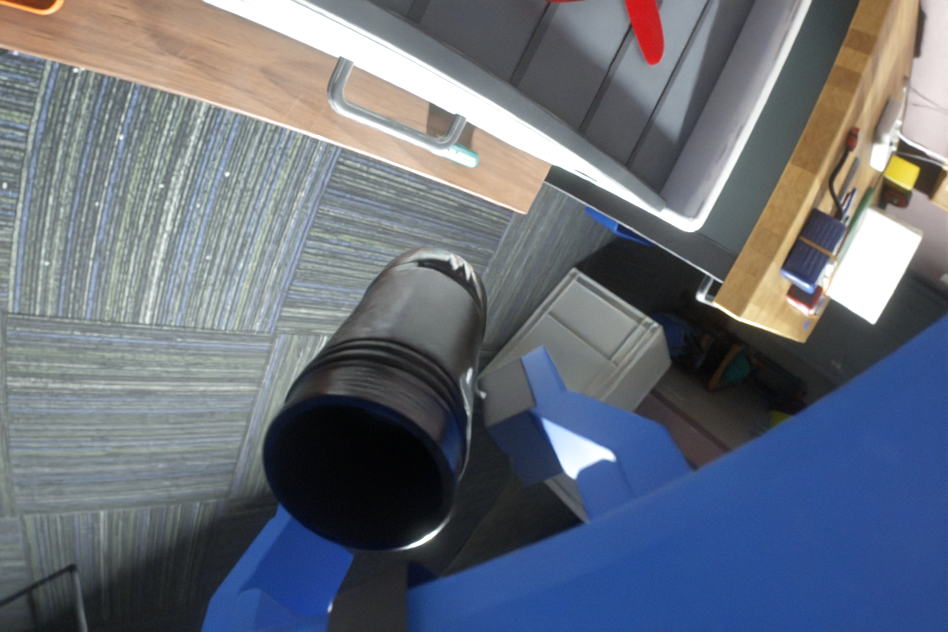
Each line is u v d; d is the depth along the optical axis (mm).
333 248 1129
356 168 1054
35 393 798
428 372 75
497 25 181
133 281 850
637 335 1606
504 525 2996
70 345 814
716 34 278
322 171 1005
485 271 1525
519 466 85
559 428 72
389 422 100
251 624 64
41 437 845
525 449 83
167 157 779
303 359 1247
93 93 636
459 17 169
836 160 378
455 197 1285
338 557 90
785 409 2790
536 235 1590
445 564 2753
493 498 2599
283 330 1158
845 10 344
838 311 3297
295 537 83
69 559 1031
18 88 547
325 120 327
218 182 870
